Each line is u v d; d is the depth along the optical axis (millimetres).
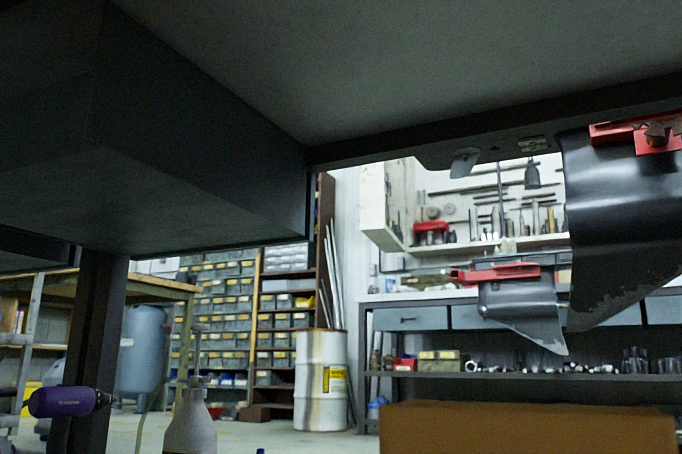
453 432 379
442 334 3913
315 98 871
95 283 1273
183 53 751
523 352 3624
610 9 647
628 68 772
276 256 4460
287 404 4235
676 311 2687
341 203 4621
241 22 682
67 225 977
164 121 707
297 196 1008
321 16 668
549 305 2618
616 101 808
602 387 3352
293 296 4543
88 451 1126
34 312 2227
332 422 3416
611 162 1101
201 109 779
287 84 829
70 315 4808
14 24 690
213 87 811
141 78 677
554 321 2638
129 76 659
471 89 837
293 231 983
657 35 695
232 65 779
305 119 945
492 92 845
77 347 1222
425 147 955
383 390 4014
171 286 2714
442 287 3392
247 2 644
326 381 3470
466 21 674
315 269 4223
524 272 2674
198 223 952
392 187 4085
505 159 1330
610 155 1106
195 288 2873
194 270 4808
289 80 818
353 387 4132
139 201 829
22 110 731
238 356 4304
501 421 366
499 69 780
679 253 1025
